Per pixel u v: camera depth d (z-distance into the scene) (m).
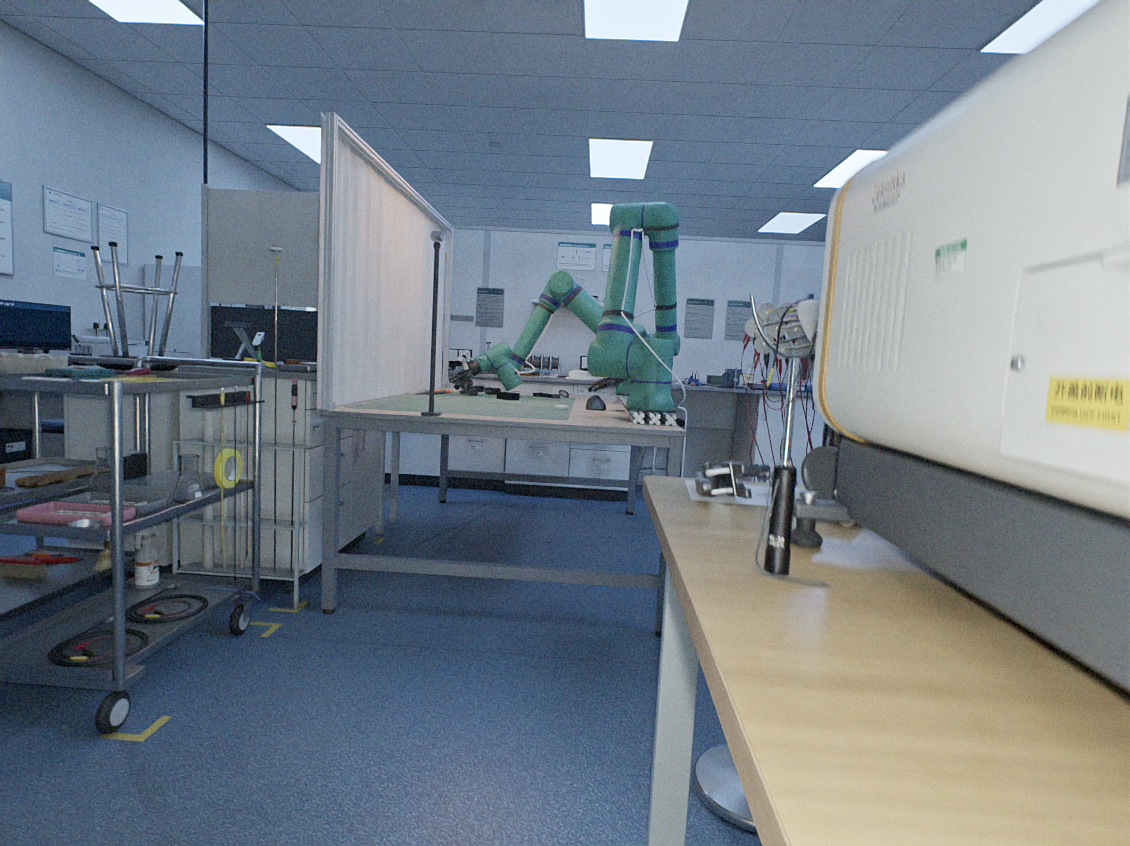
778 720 0.382
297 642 2.119
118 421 1.496
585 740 1.663
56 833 1.258
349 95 5.119
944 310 0.498
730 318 5.022
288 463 2.467
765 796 0.318
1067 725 0.394
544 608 2.523
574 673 2.014
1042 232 0.392
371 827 1.320
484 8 3.721
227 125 5.997
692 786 1.504
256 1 3.783
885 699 0.414
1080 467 0.352
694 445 5.132
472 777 1.493
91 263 5.053
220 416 2.462
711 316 5.027
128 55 4.611
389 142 6.229
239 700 1.759
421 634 2.231
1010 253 0.422
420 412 2.389
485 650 2.137
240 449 2.381
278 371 2.436
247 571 2.414
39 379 1.511
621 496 4.542
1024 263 0.407
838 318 0.719
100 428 2.468
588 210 8.600
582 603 2.596
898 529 0.627
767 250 4.965
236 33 4.190
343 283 2.448
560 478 4.137
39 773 1.425
